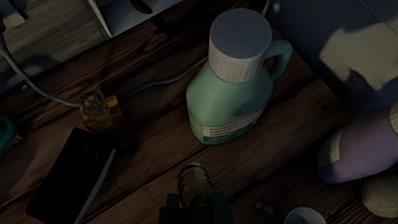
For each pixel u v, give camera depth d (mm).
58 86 567
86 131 497
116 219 478
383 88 476
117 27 501
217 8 616
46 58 553
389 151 332
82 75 574
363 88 516
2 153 523
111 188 496
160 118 536
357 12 441
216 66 314
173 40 593
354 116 522
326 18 503
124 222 476
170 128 529
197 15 530
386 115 330
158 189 492
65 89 564
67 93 561
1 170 514
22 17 449
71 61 586
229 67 299
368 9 419
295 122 523
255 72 318
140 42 595
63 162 485
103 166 478
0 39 396
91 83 567
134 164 508
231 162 502
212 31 292
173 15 615
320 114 526
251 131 520
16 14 439
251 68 301
